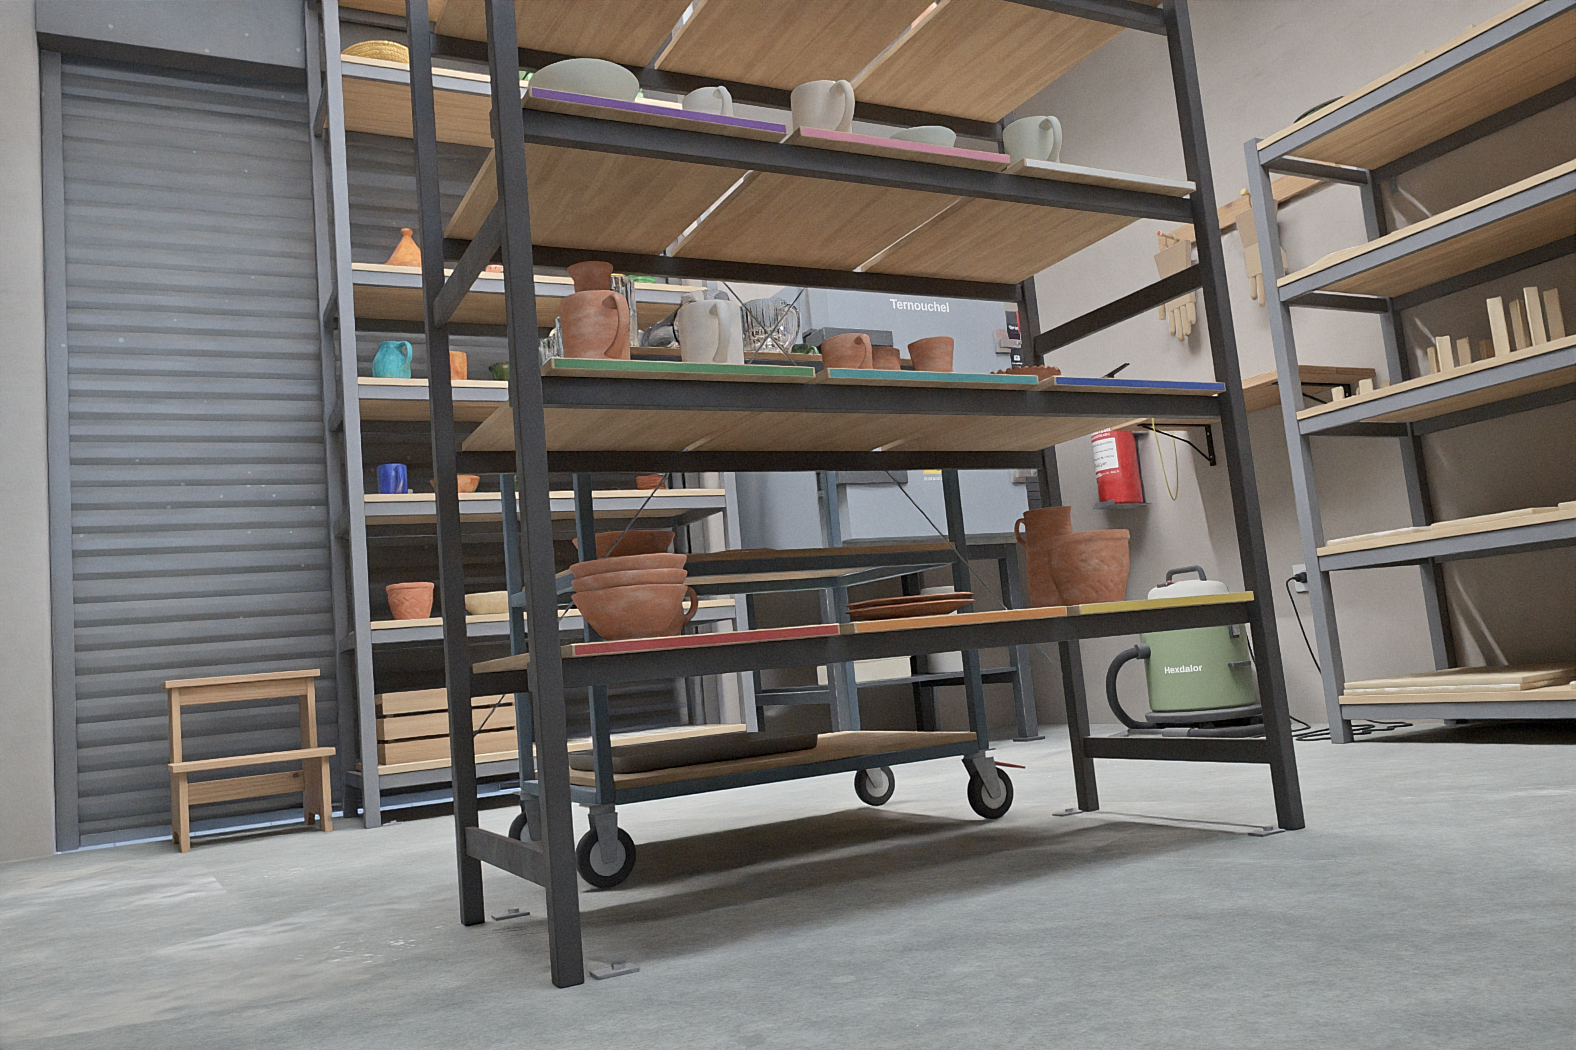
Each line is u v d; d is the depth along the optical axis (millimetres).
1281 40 3733
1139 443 4321
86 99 3808
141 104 3883
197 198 3906
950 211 1980
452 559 1791
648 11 1906
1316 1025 961
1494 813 1839
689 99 1637
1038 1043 982
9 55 3617
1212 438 4022
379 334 4100
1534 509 2616
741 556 2102
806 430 1928
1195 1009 1031
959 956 1286
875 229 2013
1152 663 3708
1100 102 4448
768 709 4449
